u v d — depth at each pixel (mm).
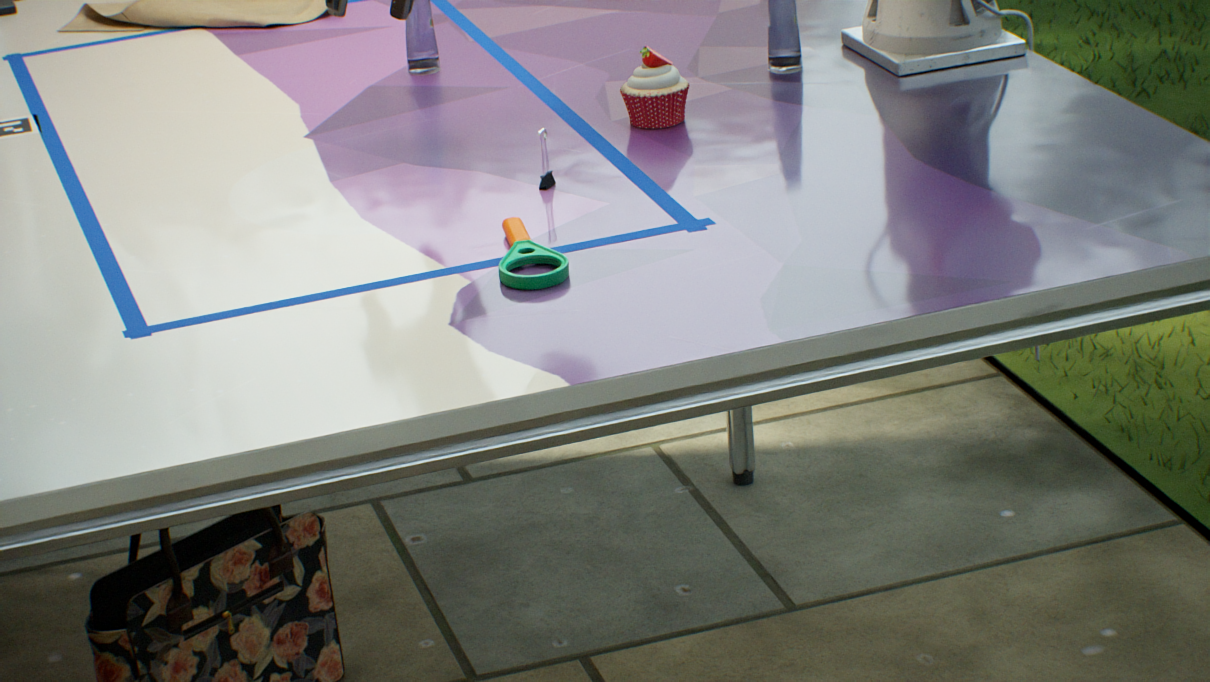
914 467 3873
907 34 2683
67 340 2160
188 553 3278
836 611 3476
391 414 1959
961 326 2075
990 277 2122
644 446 4031
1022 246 2183
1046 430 3957
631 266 2213
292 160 2573
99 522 1918
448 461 1984
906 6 2682
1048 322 2121
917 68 2675
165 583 3157
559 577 3635
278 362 2075
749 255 2215
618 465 3966
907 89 2628
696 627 3468
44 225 2450
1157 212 2234
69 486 1883
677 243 2257
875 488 3818
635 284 2173
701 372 2015
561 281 2190
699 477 3903
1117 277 2107
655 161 2475
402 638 3504
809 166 2424
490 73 2806
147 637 3149
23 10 3265
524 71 2801
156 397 2028
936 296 2093
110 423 1987
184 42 3042
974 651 3344
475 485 3941
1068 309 2114
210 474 1914
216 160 2595
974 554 3596
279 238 2356
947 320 2069
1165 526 3632
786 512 3768
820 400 4133
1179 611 3395
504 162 2510
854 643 3391
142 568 3226
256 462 1923
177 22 3095
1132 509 3684
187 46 3023
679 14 2971
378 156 2561
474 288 2195
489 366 2031
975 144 2446
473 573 3668
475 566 3688
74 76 2943
